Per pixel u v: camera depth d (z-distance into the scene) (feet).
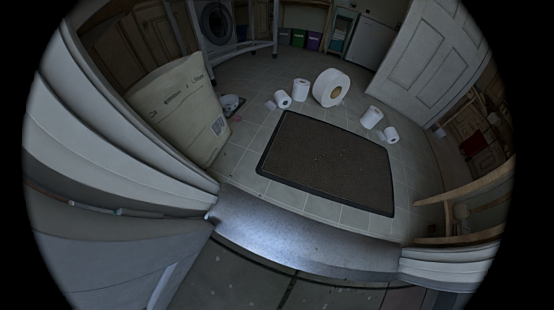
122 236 0.200
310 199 1.237
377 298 0.514
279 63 3.365
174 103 0.687
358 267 0.777
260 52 4.285
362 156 1.501
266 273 0.851
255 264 0.901
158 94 0.556
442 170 1.316
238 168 1.426
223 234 1.035
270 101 2.029
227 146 1.589
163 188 0.496
